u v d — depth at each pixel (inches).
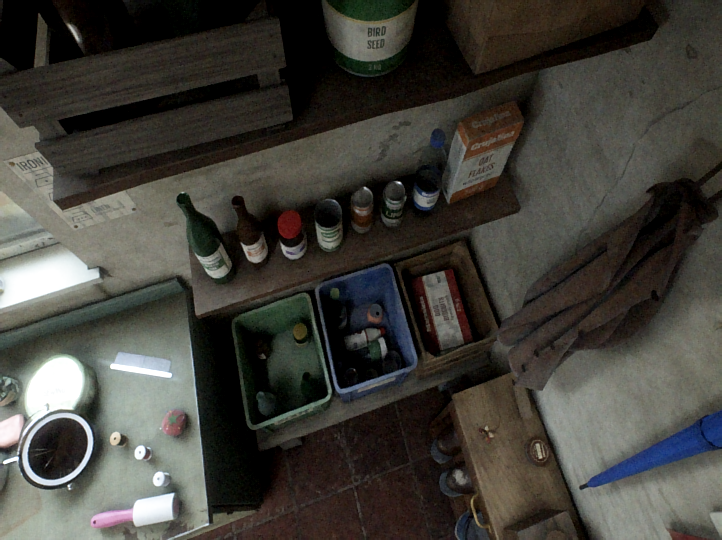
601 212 37.78
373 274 63.94
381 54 24.18
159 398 46.95
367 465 77.51
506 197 47.68
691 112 27.75
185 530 42.28
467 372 67.60
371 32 22.84
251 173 40.38
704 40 25.99
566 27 25.42
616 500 44.61
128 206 38.59
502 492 53.40
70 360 45.90
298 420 64.51
